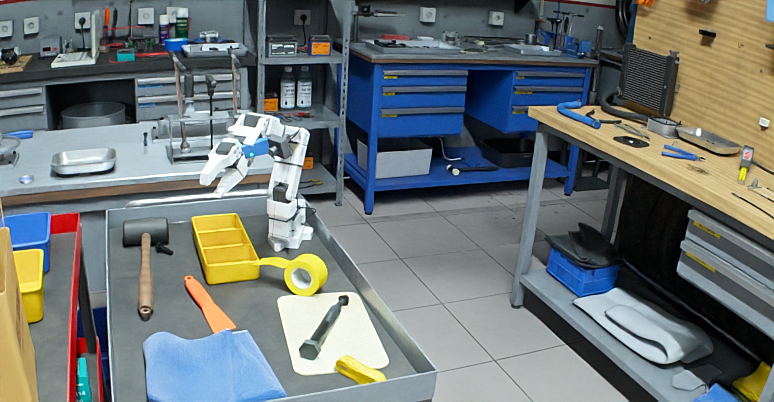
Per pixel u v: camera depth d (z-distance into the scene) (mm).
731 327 2374
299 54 3457
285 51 3354
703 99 2258
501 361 2431
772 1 1703
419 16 3996
